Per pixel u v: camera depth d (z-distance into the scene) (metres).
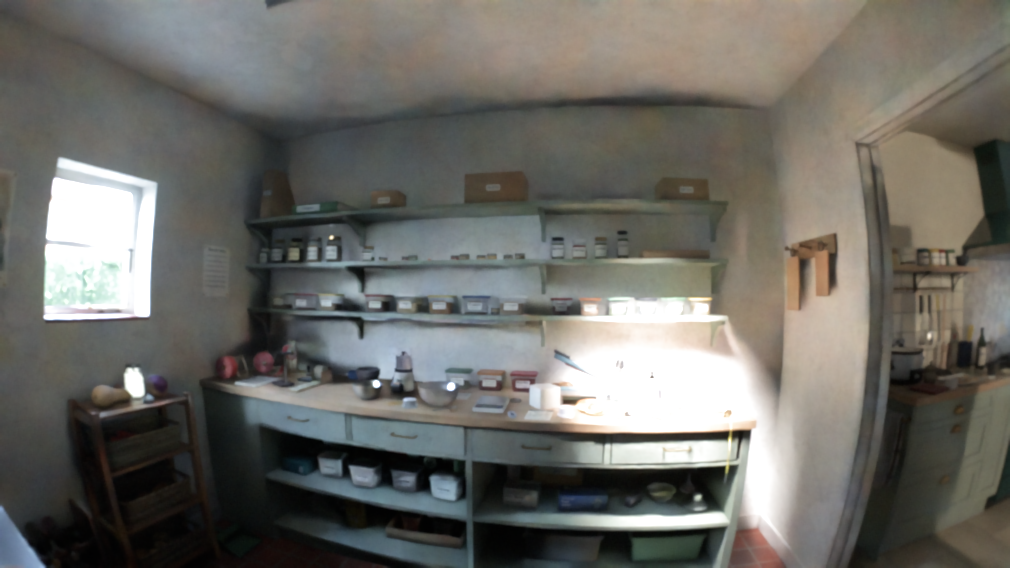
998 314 1.537
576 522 1.570
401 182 2.384
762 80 1.673
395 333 2.355
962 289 1.643
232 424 1.892
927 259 1.638
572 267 2.181
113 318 1.394
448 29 1.489
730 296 2.013
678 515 1.545
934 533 1.172
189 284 1.890
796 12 1.114
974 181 1.621
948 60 0.593
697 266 2.054
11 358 0.833
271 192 2.267
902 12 0.735
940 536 1.119
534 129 2.246
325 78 1.816
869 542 1.321
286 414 1.814
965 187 1.647
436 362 2.302
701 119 2.069
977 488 1.072
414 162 2.374
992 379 1.134
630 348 2.107
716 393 1.883
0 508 0.348
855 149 1.211
